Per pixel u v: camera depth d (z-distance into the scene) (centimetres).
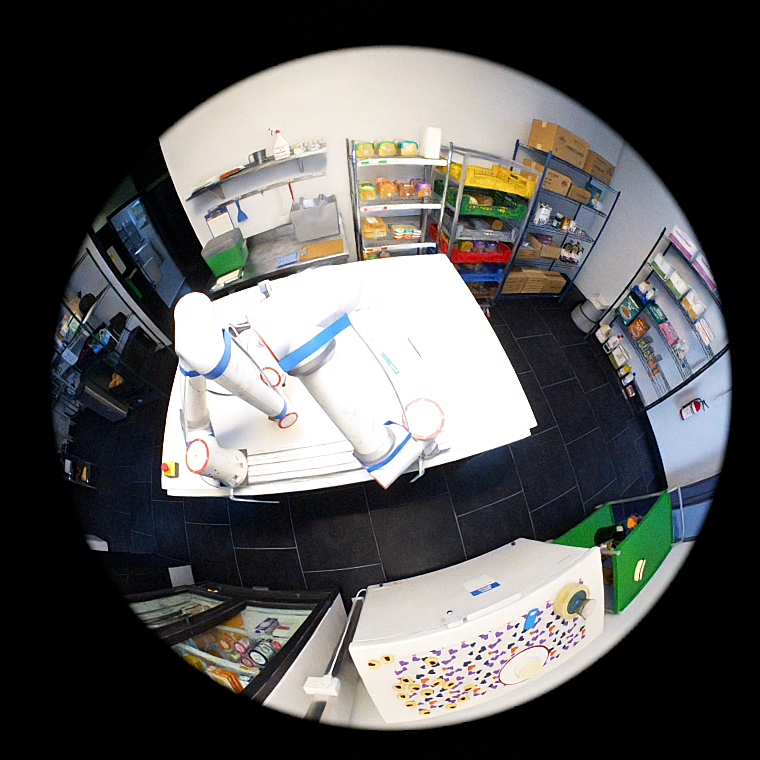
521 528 141.0
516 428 85.5
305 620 67.7
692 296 65.9
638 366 177.5
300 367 37.6
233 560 124.9
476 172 132.2
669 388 131.8
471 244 171.8
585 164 87.1
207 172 83.9
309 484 76.4
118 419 165.9
